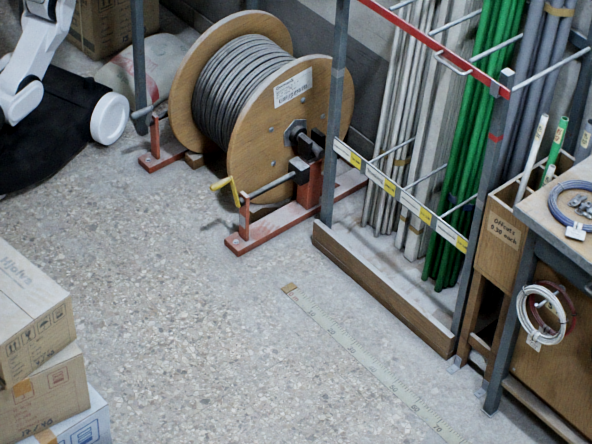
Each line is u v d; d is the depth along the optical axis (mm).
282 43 4096
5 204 3942
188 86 3879
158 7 4721
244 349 3501
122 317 3573
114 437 3219
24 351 2577
